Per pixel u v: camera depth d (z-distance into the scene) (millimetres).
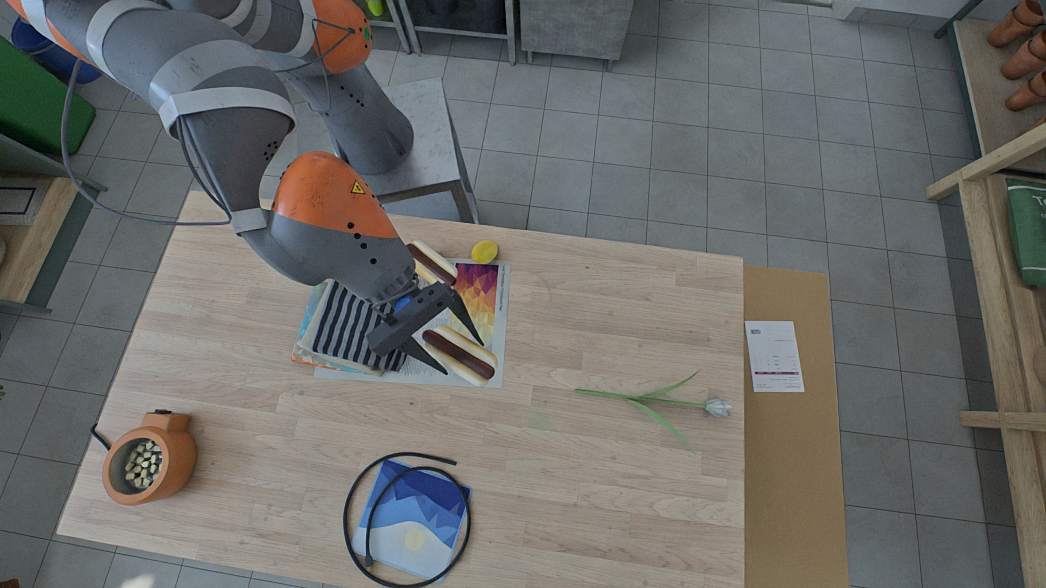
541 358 850
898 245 1878
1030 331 1581
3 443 1655
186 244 926
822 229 1902
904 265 1851
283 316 878
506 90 2131
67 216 1857
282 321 875
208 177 425
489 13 1984
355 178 481
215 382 840
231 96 417
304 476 789
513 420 816
